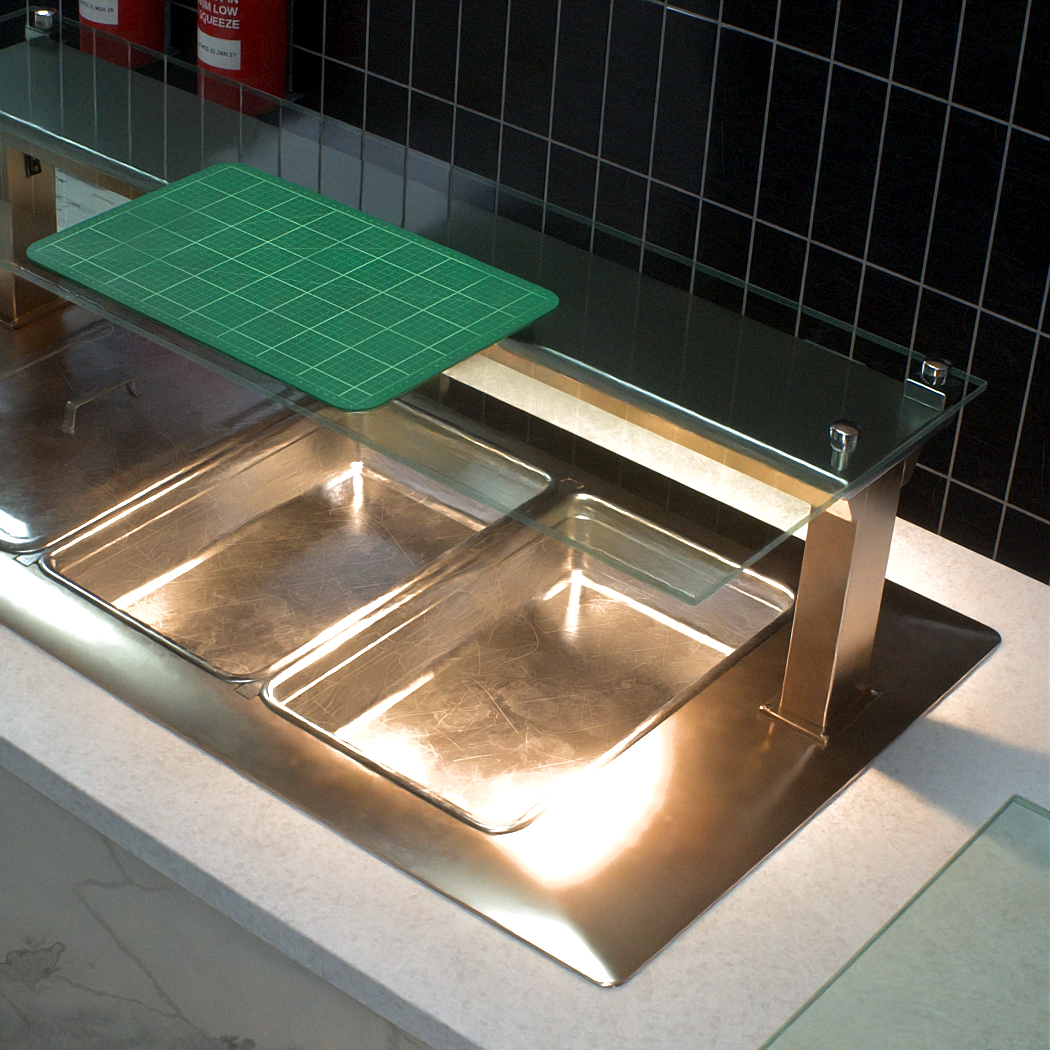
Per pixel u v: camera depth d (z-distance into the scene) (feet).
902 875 6.893
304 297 7.133
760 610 8.175
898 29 11.027
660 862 6.864
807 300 12.054
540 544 8.428
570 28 12.303
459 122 13.086
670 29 11.889
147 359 9.125
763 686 7.621
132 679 7.432
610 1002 6.378
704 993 6.429
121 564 8.268
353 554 8.663
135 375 9.016
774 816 7.072
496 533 8.257
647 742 7.339
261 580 8.485
